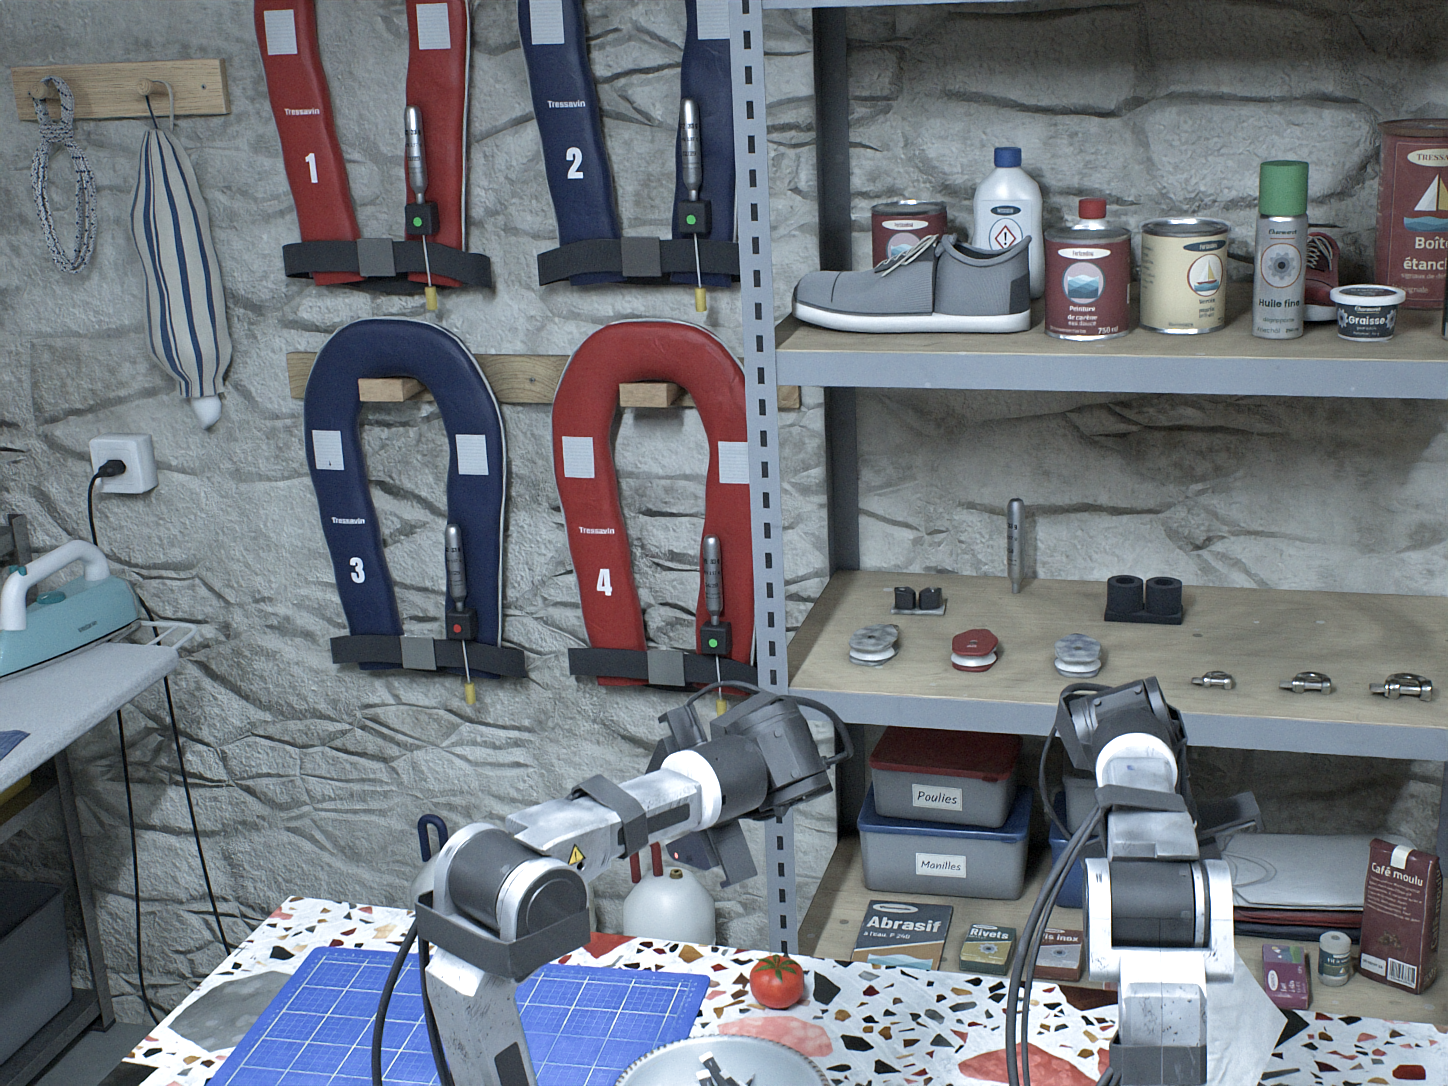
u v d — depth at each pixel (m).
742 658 2.701
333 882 3.114
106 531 3.006
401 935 2.048
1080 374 2.049
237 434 2.881
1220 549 2.529
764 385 2.149
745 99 2.046
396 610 2.848
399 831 3.044
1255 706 2.150
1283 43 2.299
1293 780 2.608
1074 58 2.372
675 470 2.705
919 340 2.148
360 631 2.856
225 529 2.944
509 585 2.840
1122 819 1.235
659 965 1.965
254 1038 1.859
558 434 2.659
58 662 2.655
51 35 2.744
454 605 2.793
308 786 3.063
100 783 3.179
